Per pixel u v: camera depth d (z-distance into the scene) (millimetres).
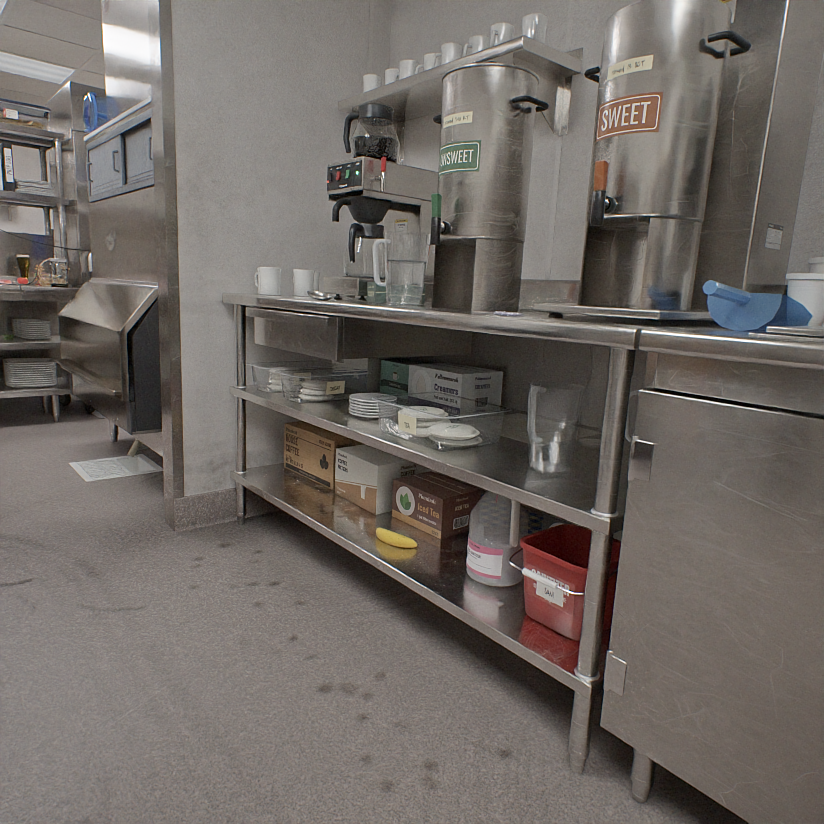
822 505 869
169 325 2254
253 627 1763
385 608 1902
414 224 2145
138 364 2596
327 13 2434
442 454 1551
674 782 1275
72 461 3233
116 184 2965
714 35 1134
